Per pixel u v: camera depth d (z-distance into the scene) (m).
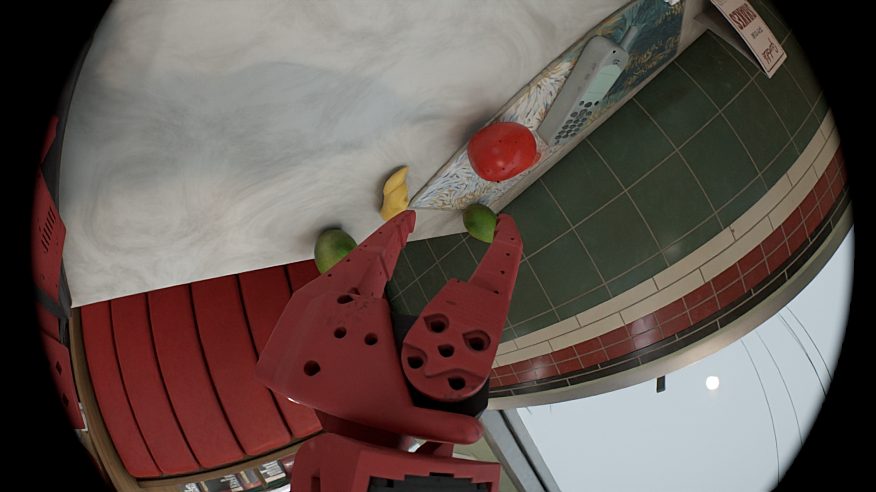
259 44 0.063
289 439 0.408
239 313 0.471
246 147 0.105
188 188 0.095
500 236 0.098
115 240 0.064
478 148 0.181
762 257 0.137
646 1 0.086
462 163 0.237
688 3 0.075
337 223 0.231
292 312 0.065
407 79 0.125
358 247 0.096
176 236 0.113
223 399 0.349
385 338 0.051
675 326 0.253
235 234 0.157
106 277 0.067
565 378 0.400
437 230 0.391
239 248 0.174
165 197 0.085
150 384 0.219
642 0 0.086
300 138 0.124
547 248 0.406
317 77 0.096
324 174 0.163
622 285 0.318
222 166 0.103
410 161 0.202
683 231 0.239
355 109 0.128
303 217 0.193
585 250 0.357
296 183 0.155
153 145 0.058
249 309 0.494
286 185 0.150
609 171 0.309
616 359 0.327
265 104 0.091
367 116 0.137
